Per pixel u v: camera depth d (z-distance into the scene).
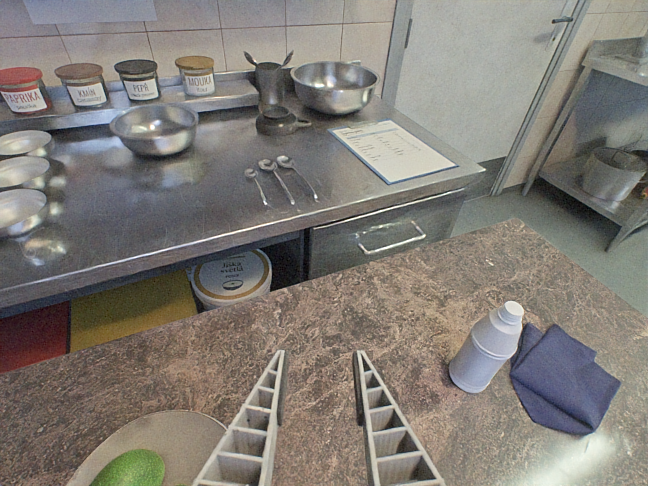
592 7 1.696
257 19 1.107
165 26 1.016
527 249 0.876
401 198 0.836
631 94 2.350
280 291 0.734
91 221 0.680
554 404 0.580
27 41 0.910
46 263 0.595
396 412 0.129
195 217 0.706
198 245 0.661
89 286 0.649
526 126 2.060
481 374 0.549
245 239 0.703
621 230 1.922
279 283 1.237
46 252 0.614
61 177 0.783
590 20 1.746
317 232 0.786
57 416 0.532
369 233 0.872
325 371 0.609
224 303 0.916
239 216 0.716
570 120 2.231
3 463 0.484
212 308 0.955
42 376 0.576
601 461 0.528
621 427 0.567
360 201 0.781
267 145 0.945
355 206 0.783
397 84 1.485
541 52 1.744
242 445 0.125
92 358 0.603
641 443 0.550
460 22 1.436
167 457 0.474
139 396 0.561
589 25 1.765
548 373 0.603
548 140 2.156
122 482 0.396
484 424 0.558
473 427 0.554
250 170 0.838
